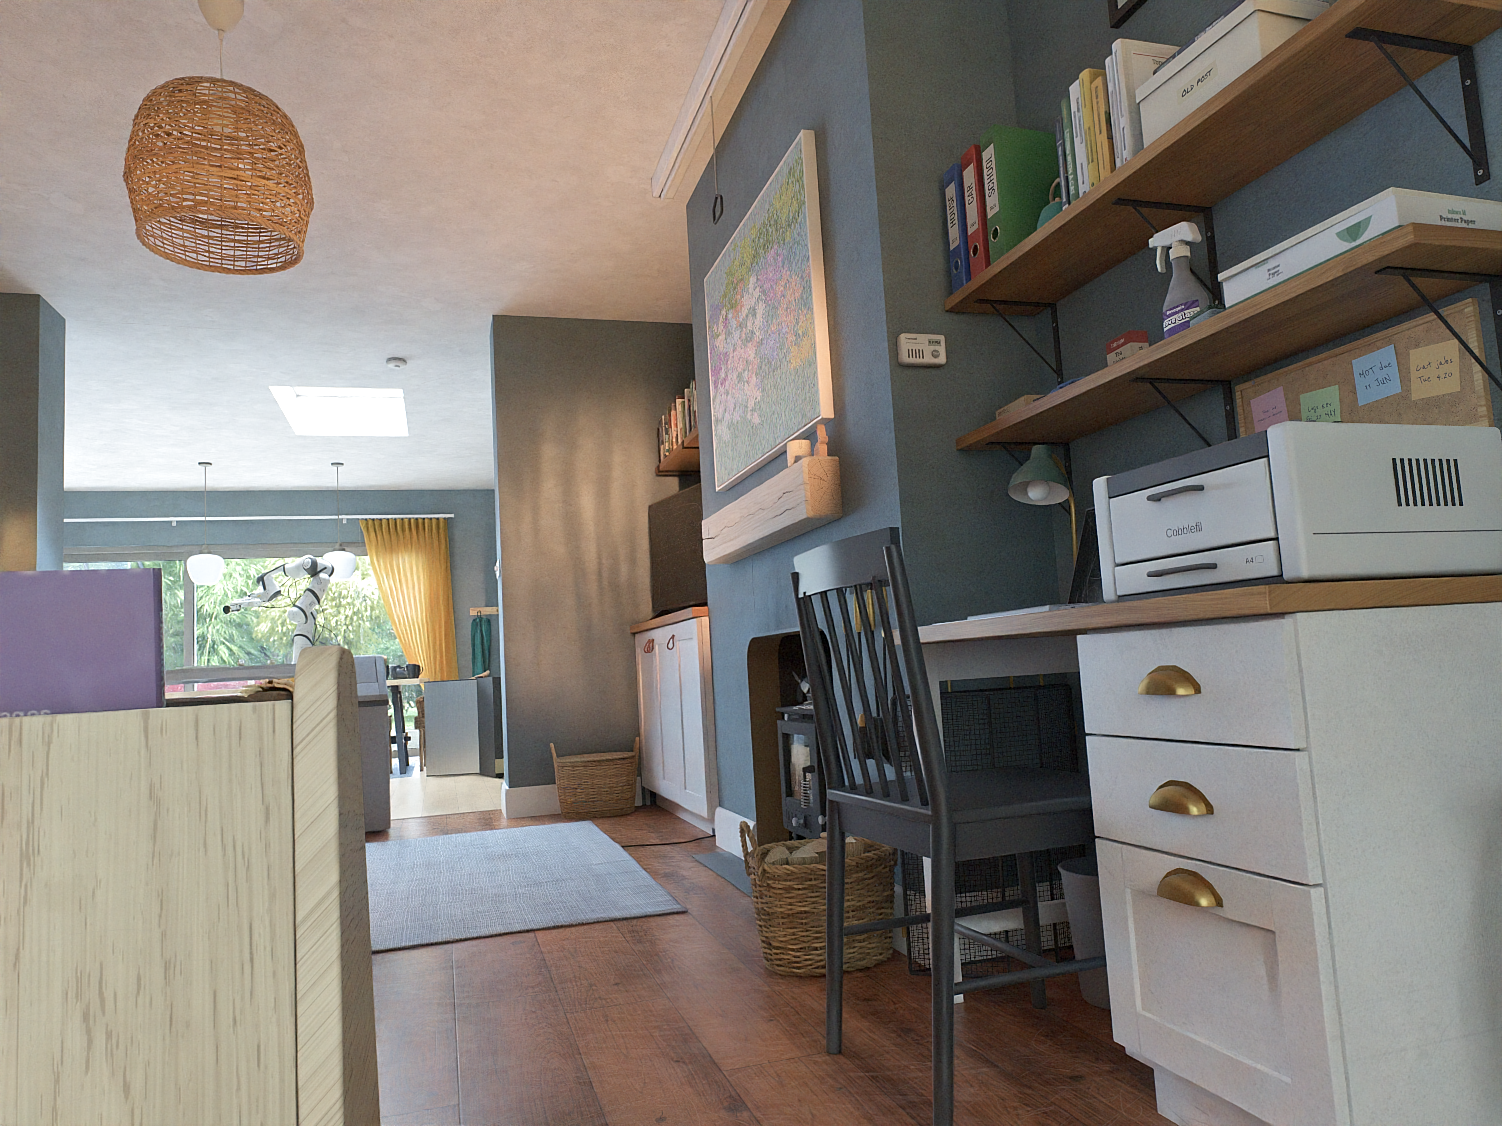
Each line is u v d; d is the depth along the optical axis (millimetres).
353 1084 386
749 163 3346
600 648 5259
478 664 9773
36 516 4585
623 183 3961
